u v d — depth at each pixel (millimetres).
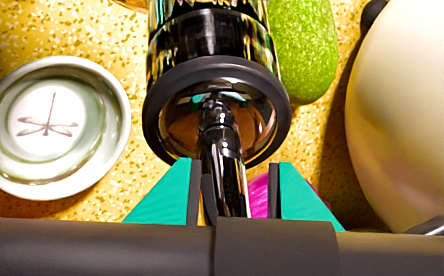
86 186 670
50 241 120
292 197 202
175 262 117
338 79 738
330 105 746
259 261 116
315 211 198
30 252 118
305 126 746
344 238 124
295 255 117
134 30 658
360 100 703
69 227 124
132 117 687
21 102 641
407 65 664
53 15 632
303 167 763
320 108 744
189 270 116
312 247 118
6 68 637
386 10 701
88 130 668
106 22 648
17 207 686
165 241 121
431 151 634
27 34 631
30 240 120
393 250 121
